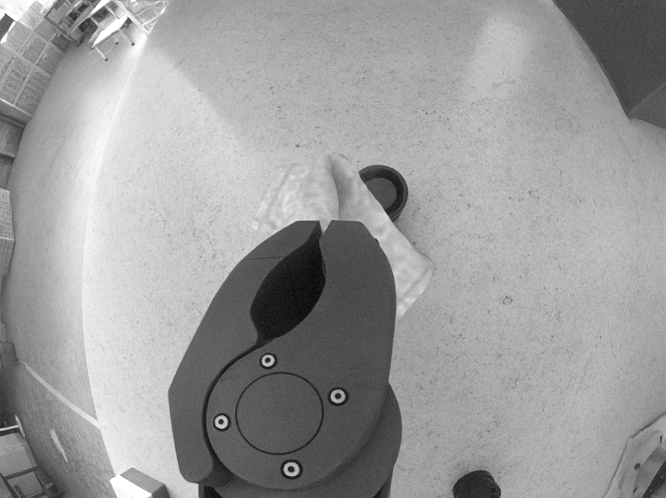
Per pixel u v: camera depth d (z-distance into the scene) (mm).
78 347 1135
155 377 249
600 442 163
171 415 62
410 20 259
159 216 270
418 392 212
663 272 172
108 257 279
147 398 248
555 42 227
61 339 1174
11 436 1105
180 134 281
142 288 264
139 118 301
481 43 242
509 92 230
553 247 208
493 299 212
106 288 274
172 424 60
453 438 201
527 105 226
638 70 137
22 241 1424
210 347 80
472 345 210
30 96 1650
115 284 272
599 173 204
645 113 169
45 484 988
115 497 992
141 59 329
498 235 218
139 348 256
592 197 204
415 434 207
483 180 225
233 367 74
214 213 259
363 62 258
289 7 289
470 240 221
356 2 274
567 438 176
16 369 1331
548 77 225
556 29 229
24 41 1147
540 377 195
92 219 293
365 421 60
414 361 216
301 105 260
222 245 253
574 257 203
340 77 259
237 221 254
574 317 196
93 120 1356
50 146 1488
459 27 249
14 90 1300
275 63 274
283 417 62
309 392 67
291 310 127
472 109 234
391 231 196
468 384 206
